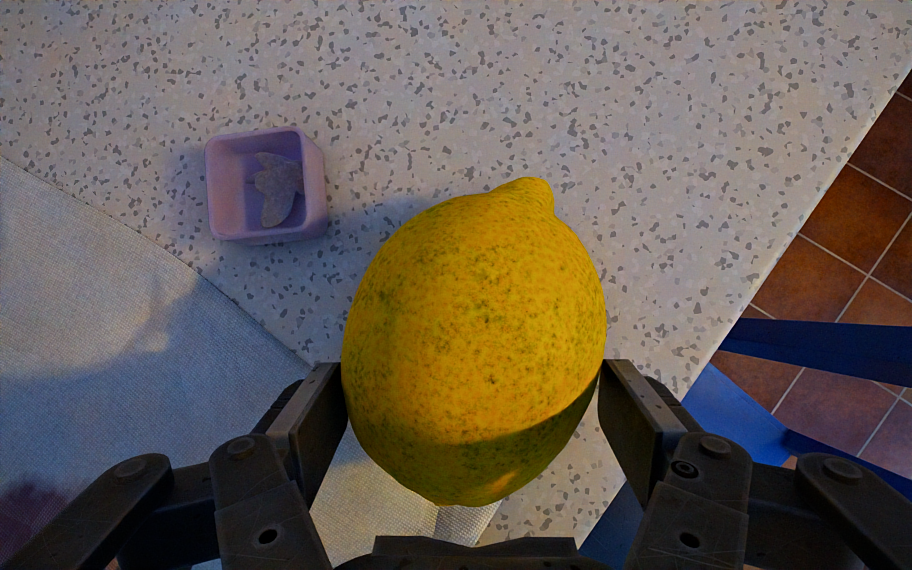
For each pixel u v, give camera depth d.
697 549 0.056
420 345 0.098
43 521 0.181
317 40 0.179
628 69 0.166
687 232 0.161
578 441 0.161
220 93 0.182
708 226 0.160
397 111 0.174
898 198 0.990
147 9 0.188
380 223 0.173
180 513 0.079
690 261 0.160
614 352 0.162
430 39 0.174
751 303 1.011
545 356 0.098
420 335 0.098
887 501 0.068
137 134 0.185
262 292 0.177
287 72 0.180
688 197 0.162
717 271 0.159
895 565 0.058
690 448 0.082
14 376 0.185
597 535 0.784
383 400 0.103
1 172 0.190
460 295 0.098
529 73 0.170
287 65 0.180
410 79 0.174
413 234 0.112
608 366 0.119
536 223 0.110
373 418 0.107
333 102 0.177
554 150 0.167
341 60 0.178
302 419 0.097
